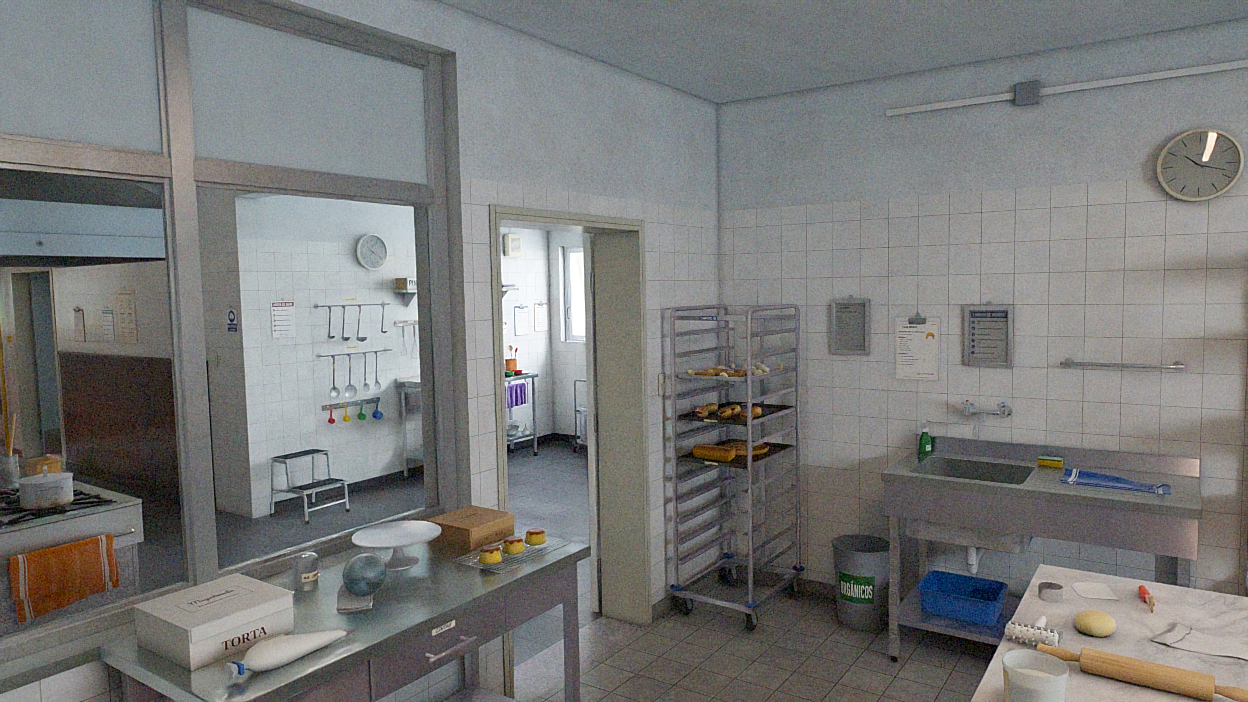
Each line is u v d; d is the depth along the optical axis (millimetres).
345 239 6993
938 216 4034
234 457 6446
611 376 4203
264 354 6403
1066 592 2232
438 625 2219
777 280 4549
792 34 3396
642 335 4091
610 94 3823
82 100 2089
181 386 2313
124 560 3409
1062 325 3756
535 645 4000
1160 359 3549
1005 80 3818
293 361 6614
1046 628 1941
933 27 3338
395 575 2524
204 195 6417
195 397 2328
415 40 2865
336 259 6924
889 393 4237
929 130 4028
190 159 2299
